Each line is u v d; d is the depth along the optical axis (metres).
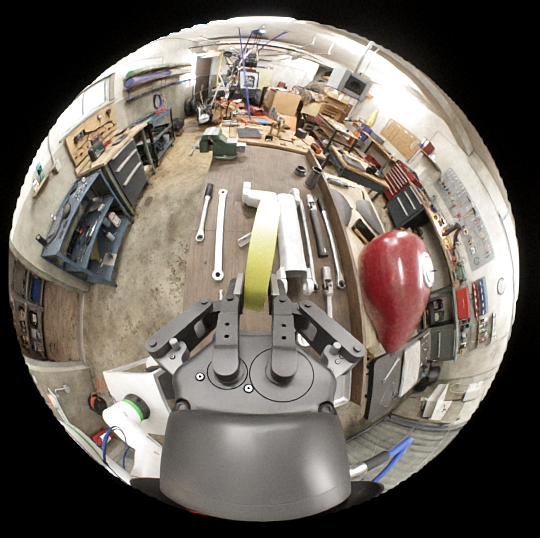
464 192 0.760
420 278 0.440
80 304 0.925
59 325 0.676
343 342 0.079
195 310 0.099
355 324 0.530
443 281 1.551
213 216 0.603
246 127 0.971
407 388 0.603
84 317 0.906
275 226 0.120
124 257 1.257
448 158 0.808
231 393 0.054
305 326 0.113
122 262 1.235
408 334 0.510
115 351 0.931
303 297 0.562
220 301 0.117
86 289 0.967
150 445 0.192
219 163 0.729
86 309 0.946
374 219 0.942
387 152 2.215
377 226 0.929
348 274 0.598
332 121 1.934
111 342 0.948
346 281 0.609
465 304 0.817
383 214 2.403
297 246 0.529
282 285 0.142
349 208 0.928
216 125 2.486
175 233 1.464
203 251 0.546
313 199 0.754
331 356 0.079
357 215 0.966
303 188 0.771
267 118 1.889
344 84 0.190
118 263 1.220
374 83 1.256
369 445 0.659
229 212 0.623
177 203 1.588
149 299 1.201
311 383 0.059
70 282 0.711
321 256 0.629
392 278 0.505
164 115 1.199
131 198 1.267
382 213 2.405
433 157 1.148
